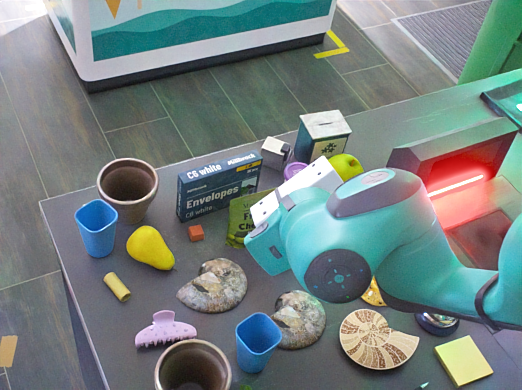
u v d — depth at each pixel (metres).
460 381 1.077
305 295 1.147
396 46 3.342
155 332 1.051
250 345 1.073
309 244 0.676
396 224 0.678
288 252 0.720
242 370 1.053
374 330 1.104
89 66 2.663
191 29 2.771
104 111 2.744
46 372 1.947
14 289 2.122
